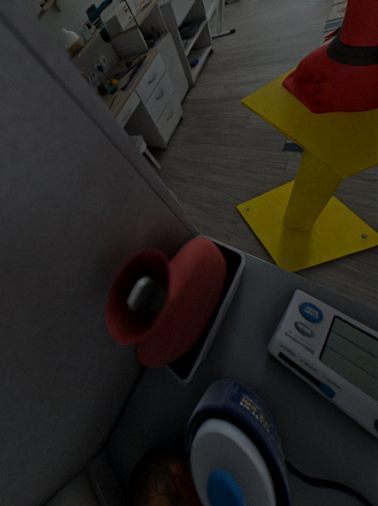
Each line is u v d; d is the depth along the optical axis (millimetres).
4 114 110
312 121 414
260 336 318
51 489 261
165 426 328
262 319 327
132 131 1905
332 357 235
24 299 149
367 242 805
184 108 1970
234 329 343
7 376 156
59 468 260
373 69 313
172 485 226
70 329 197
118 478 326
